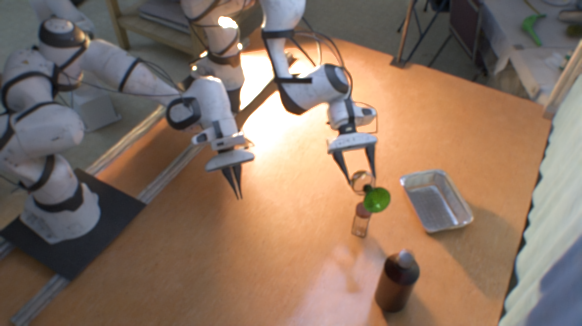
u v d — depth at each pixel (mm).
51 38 1178
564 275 864
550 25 2431
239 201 1407
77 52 1232
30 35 3521
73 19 2039
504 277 1254
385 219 1375
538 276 1035
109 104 2788
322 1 4001
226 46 1590
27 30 3567
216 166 1213
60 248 1236
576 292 773
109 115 2837
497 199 1439
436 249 1309
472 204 1423
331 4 3969
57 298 1178
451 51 3526
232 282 1222
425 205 1415
